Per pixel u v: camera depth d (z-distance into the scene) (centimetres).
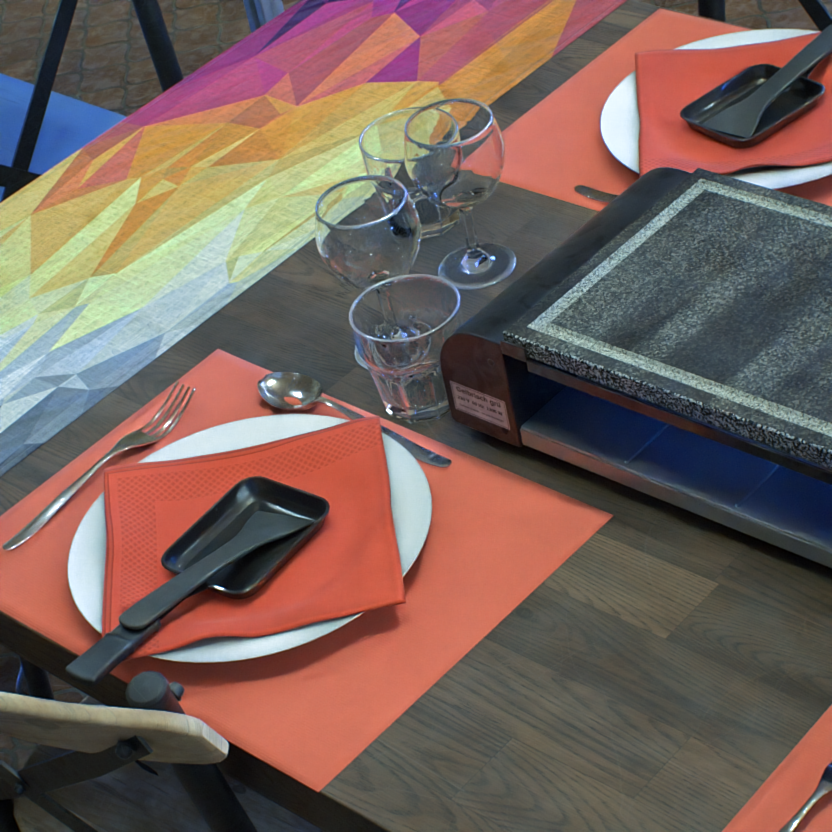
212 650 149.7
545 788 137.9
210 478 165.3
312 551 157.4
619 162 191.8
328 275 186.4
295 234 192.0
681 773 136.9
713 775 136.3
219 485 164.9
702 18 208.7
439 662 148.2
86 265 194.2
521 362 159.1
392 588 150.5
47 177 207.4
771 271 155.8
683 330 152.4
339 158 200.6
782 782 134.8
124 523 161.5
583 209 187.2
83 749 142.1
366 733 144.3
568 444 158.7
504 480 161.6
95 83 386.1
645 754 138.6
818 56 192.6
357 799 140.0
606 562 152.9
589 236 165.0
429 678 147.2
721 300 154.2
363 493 160.5
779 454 143.0
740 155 187.1
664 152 187.9
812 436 141.3
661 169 170.6
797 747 136.8
